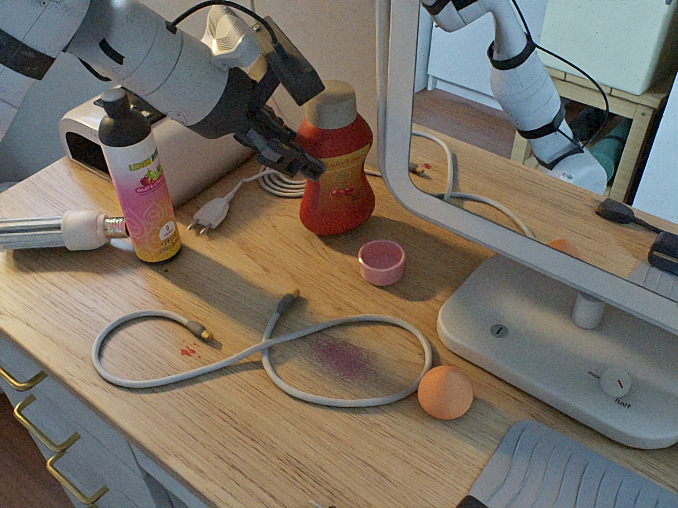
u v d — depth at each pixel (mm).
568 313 719
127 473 839
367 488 617
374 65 863
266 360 714
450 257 819
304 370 711
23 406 930
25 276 826
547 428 650
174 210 901
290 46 682
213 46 653
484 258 815
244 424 669
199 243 854
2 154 1877
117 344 746
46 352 743
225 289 797
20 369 896
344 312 765
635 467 620
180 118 663
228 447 652
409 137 691
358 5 826
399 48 645
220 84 653
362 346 730
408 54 642
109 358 733
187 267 825
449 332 708
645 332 697
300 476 628
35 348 747
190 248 849
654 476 614
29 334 762
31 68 550
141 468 790
